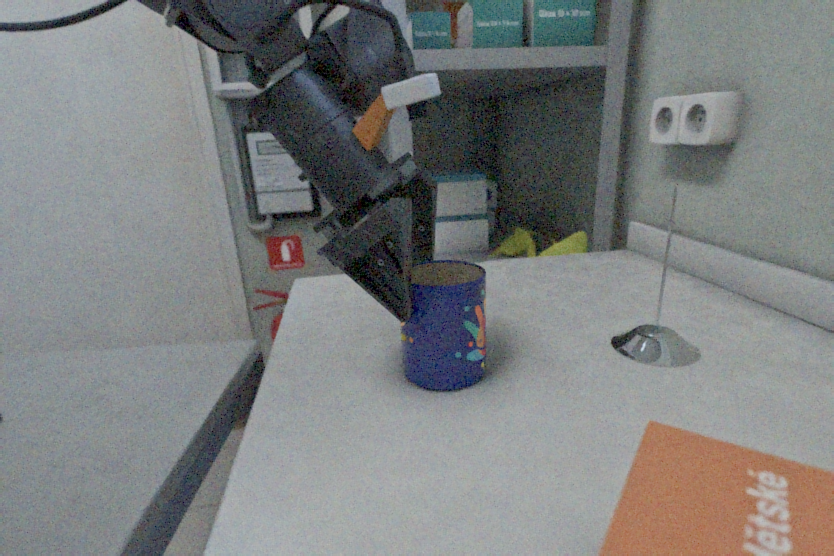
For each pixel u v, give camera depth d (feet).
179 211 5.347
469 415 1.236
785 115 1.742
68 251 5.293
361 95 1.223
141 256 5.440
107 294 5.518
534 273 2.382
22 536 0.864
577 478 1.000
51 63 4.690
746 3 1.860
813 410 1.190
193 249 5.511
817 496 0.574
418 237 1.466
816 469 0.617
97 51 4.720
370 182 1.105
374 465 1.067
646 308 1.878
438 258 3.227
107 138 4.988
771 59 1.776
